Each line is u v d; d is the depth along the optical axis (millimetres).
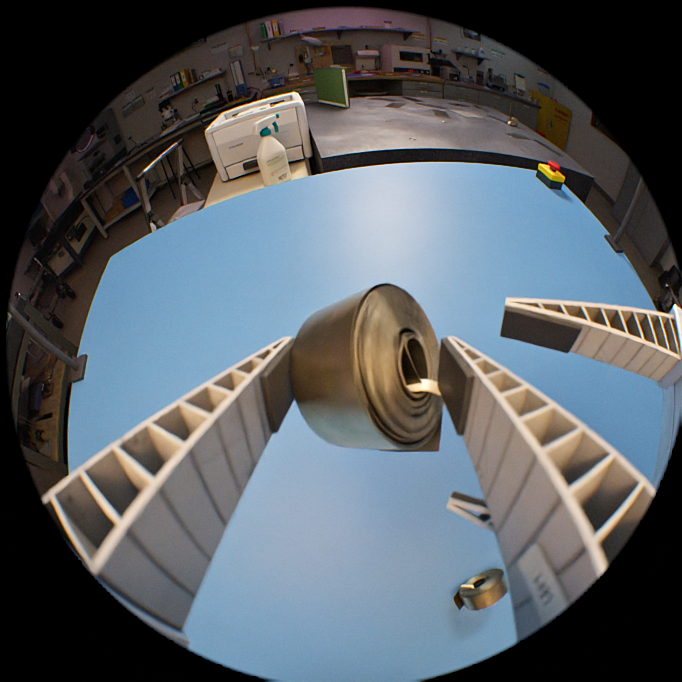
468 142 658
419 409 89
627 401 273
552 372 320
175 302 438
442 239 447
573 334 75
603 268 403
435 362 105
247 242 486
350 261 436
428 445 99
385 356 81
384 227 469
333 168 654
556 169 495
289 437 318
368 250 444
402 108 877
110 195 2275
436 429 100
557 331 79
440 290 396
